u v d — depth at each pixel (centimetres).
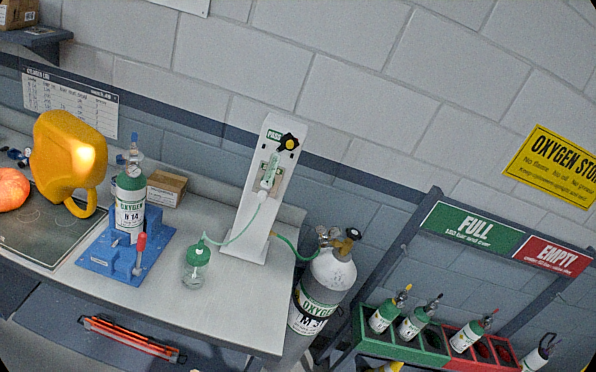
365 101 98.0
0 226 76.6
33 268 71.4
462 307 145.2
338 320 158.8
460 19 82.3
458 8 80.9
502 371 130.2
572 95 88.4
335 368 137.7
